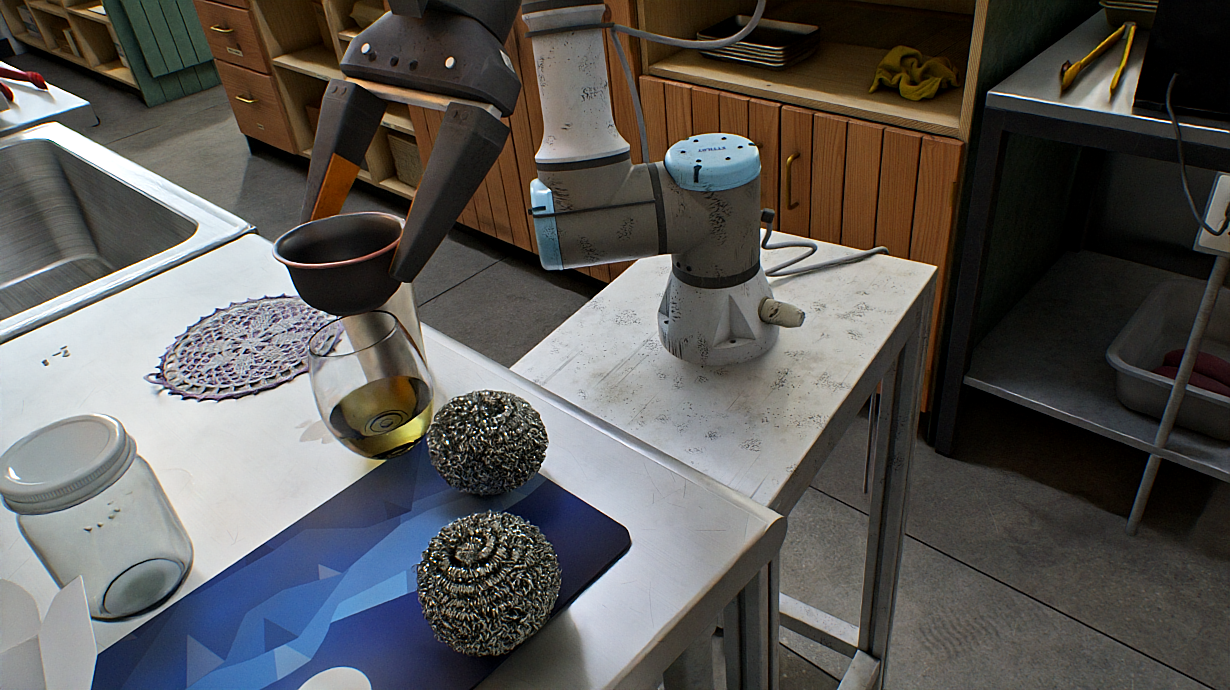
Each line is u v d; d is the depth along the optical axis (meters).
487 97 0.452
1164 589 1.604
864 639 1.384
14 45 5.351
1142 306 1.740
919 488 1.854
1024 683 1.482
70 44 4.791
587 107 0.803
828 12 2.171
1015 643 1.543
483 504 0.661
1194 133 1.299
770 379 0.879
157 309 0.950
